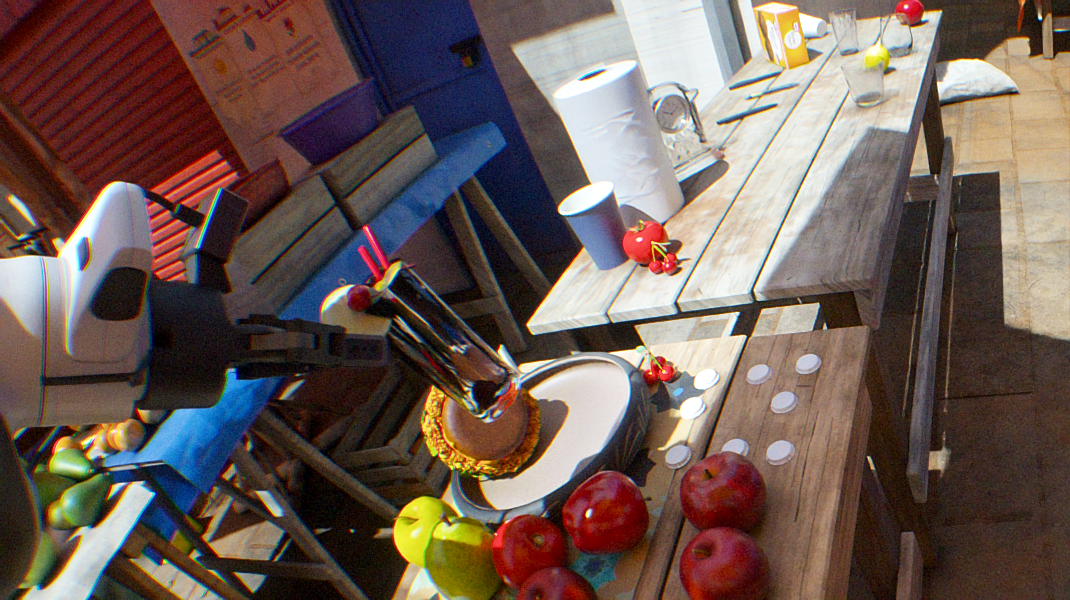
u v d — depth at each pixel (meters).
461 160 1.612
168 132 1.549
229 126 1.589
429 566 0.468
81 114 1.311
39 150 0.653
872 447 1.117
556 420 0.677
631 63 0.832
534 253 2.435
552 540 0.531
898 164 1.036
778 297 0.819
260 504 1.362
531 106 1.918
